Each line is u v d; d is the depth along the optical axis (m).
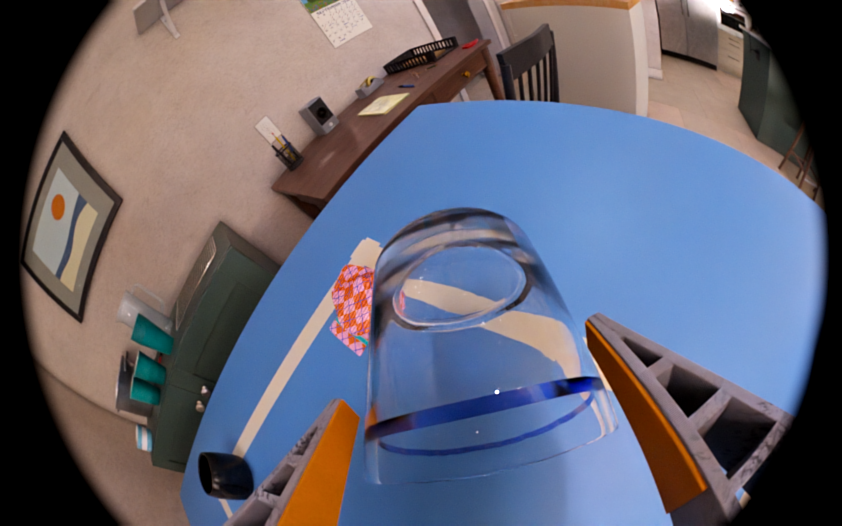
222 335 0.573
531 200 0.315
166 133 0.525
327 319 0.363
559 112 0.385
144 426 0.378
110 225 0.407
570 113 0.372
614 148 0.292
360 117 0.880
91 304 0.342
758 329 0.082
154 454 0.313
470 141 0.442
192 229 0.736
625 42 0.542
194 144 0.642
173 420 0.416
